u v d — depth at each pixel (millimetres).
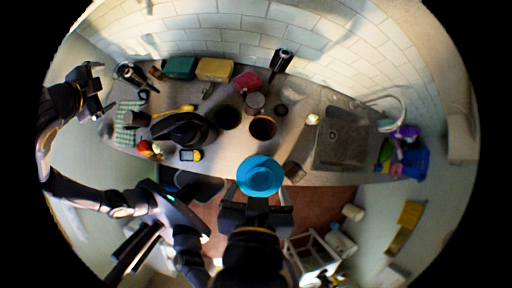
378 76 357
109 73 372
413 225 431
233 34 345
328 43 306
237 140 549
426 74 152
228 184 1421
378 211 1121
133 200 311
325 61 411
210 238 1355
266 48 416
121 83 450
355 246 1021
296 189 1536
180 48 418
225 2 191
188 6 185
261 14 240
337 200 1638
